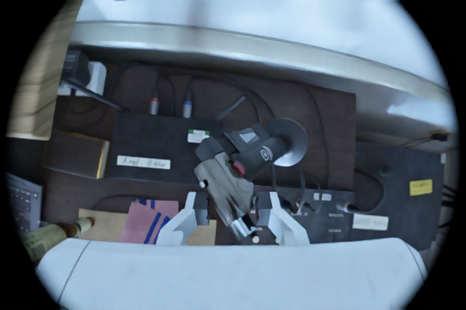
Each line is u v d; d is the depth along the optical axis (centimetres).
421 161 66.7
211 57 45.1
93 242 9.6
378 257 8.8
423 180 66.6
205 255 9.2
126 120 37.2
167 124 38.0
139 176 37.2
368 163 63.7
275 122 24.1
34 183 34.9
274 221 12.7
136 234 39.2
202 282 8.2
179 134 38.2
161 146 37.8
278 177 44.5
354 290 7.7
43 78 12.1
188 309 7.3
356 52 36.6
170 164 37.9
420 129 83.6
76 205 39.4
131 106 41.3
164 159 37.8
